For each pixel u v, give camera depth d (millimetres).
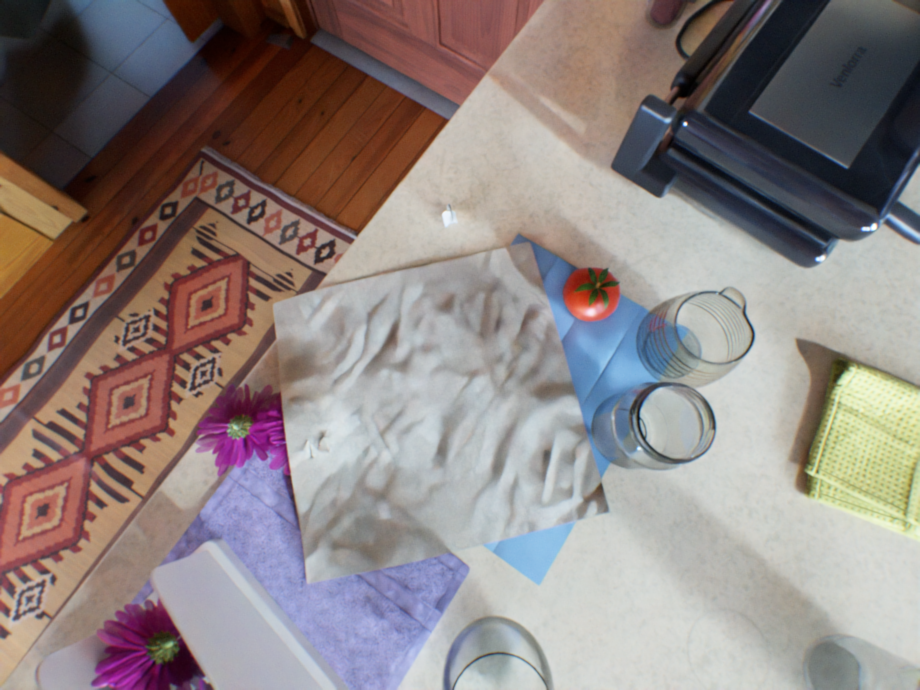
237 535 444
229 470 464
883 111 428
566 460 459
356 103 1644
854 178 412
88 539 1293
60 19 1760
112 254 1509
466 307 501
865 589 428
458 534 443
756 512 446
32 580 1269
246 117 1638
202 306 1459
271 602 422
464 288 506
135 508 1310
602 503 449
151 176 1584
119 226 1539
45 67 1706
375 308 502
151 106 1655
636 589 431
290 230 1520
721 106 433
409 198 536
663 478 455
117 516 1307
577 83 572
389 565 435
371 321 499
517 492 453
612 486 454
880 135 423
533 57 583
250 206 1544
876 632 419
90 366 1417
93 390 1398
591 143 550
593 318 468
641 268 510
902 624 420
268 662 370
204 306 1459
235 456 448
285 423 443
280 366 477
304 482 445
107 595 437
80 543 1291
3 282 1460
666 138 503
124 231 1534
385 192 1554
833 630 420
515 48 586
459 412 473
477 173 543
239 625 377
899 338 486
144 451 1350
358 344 493
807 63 442
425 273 511
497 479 456
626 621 425
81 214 1541
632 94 566
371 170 1576
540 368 483
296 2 1595
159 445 1354
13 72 1702
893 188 410
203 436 457
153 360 1418
